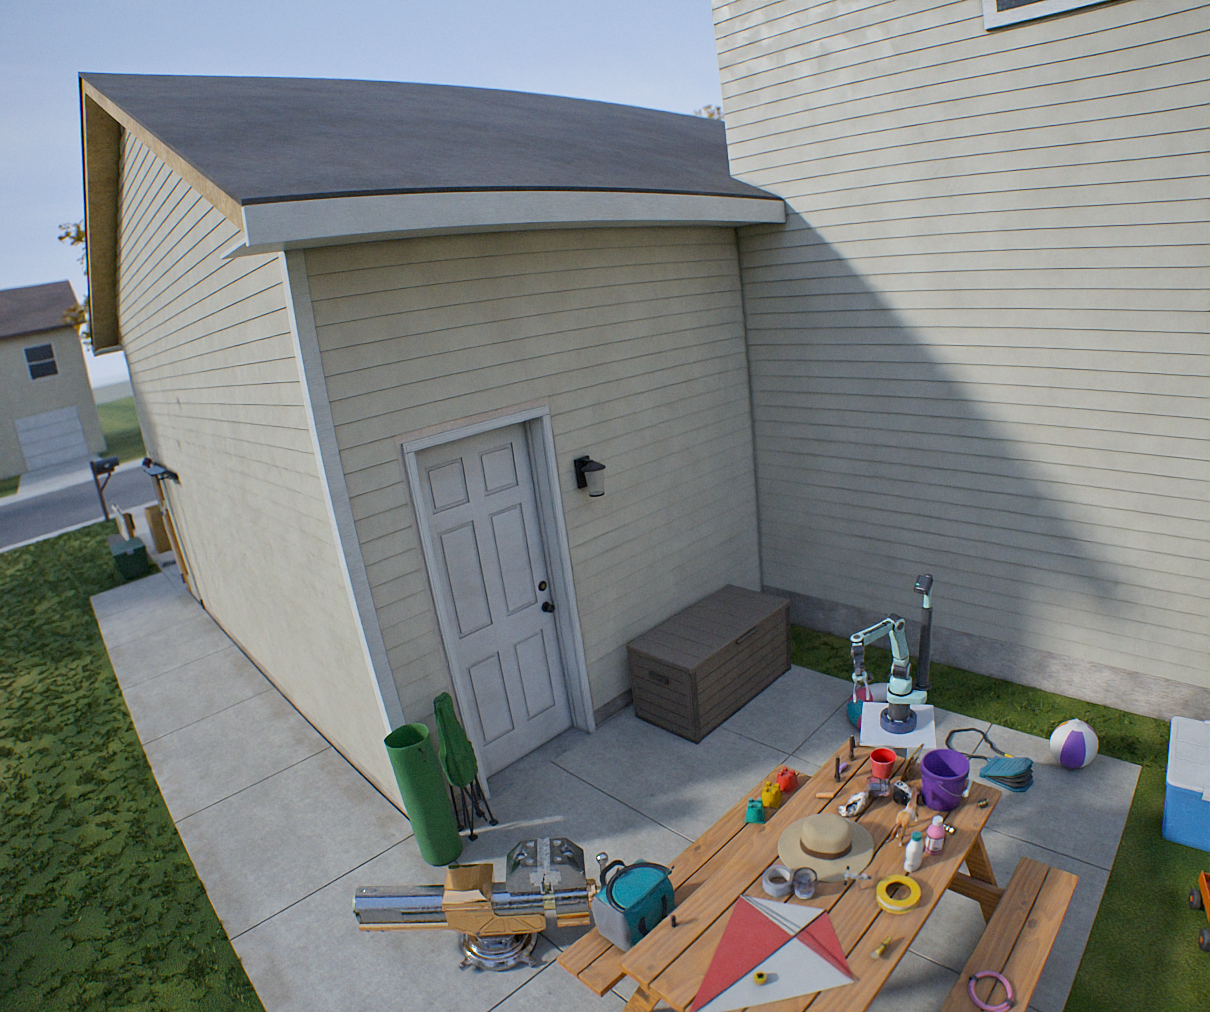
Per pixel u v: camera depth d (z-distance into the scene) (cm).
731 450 528.5
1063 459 382.7
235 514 477.0
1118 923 254.6
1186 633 353.0
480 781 396.5
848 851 236.5
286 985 275.9
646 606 483.5
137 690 565.6
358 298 308.7
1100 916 260.1
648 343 449.2
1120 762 348.8
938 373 425.0
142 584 855.1
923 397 437.0
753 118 456.4
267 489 392.6
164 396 583.9
